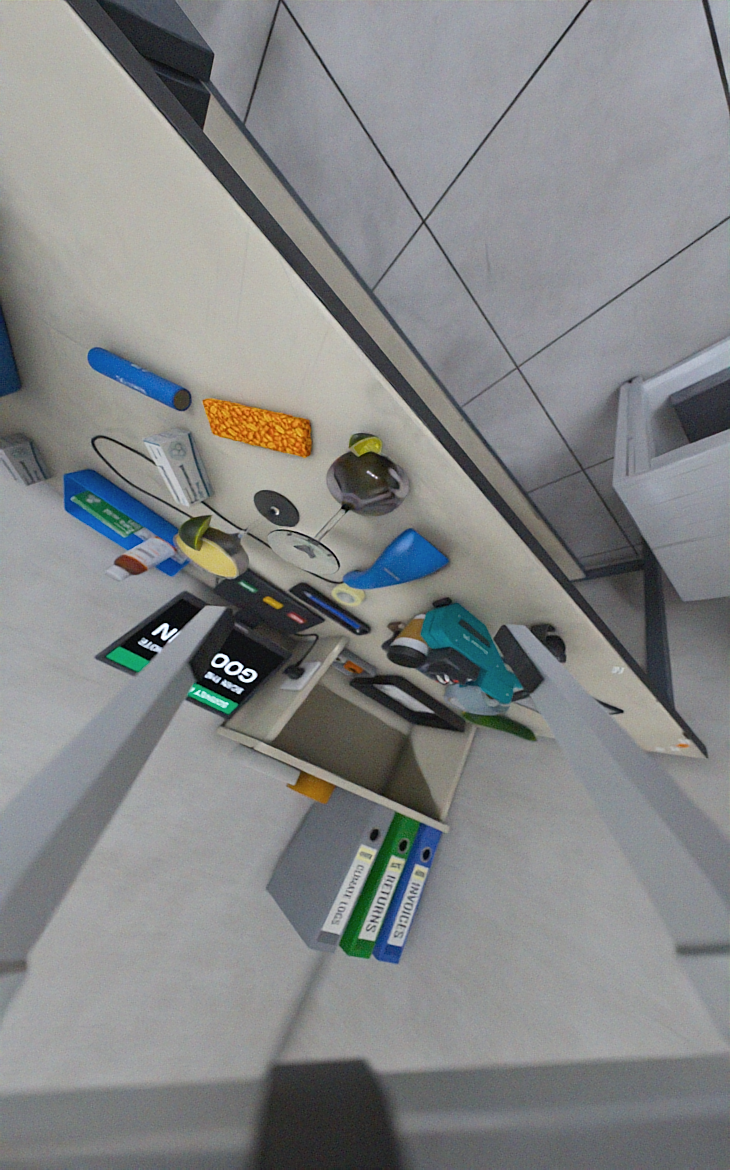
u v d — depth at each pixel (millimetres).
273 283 243
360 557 484
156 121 197
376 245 774
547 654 106
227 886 688
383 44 566
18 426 528
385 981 661
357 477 312
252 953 685
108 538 683
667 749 637
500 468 922
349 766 911
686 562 492
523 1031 513
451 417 853
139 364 345
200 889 660
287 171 729
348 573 500
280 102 655
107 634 673
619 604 1068
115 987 558
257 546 567
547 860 661
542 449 1013
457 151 628
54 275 299
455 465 310
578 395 870
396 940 633
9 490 638
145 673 81
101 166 223
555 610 425
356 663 817
